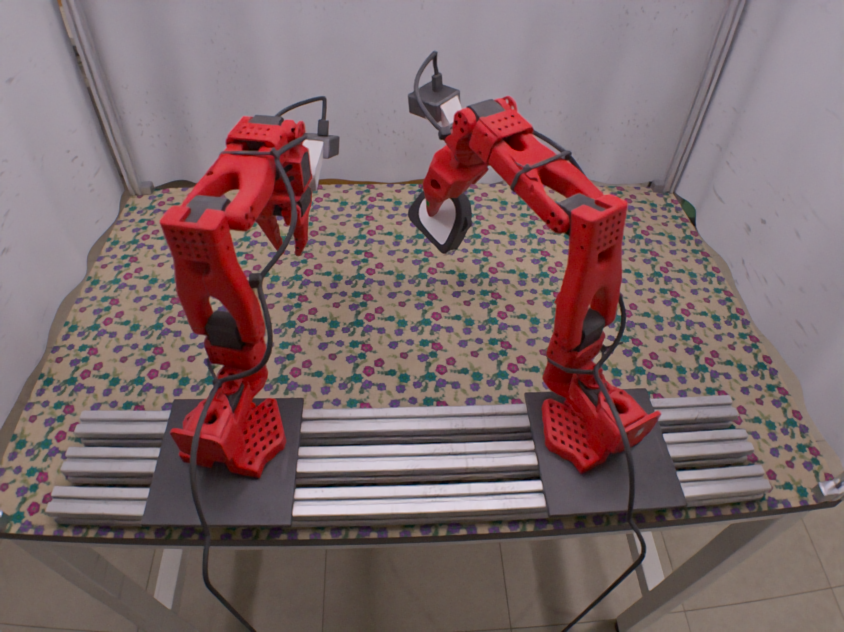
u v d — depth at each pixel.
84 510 0.507
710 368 0.695
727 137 0.825
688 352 0.712
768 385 0.677
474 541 0.586
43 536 0.520
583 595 1.158
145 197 0.912
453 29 0.778
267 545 0.542
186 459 0.536
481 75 0.833
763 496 0.571
